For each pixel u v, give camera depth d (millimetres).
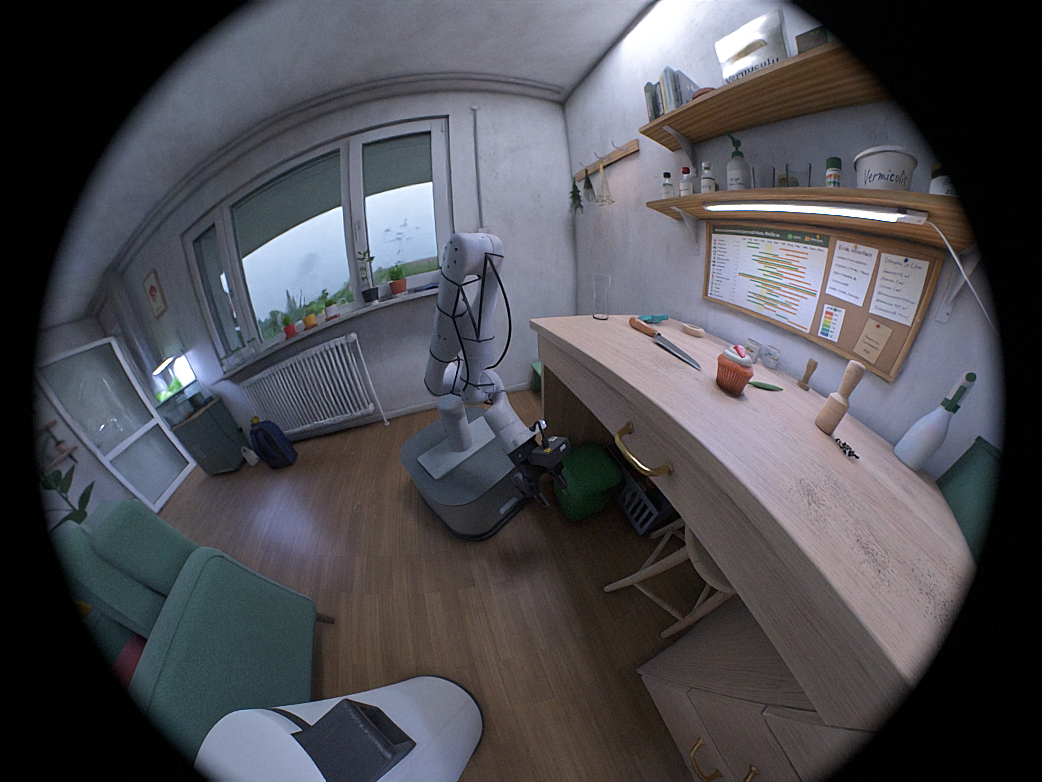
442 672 318
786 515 80
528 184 951
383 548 717
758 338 402
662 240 640
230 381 800
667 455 246
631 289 955
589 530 798
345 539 712
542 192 1002
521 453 484
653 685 176
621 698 208
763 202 150
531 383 1778
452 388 669
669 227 571
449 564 694
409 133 536
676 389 269
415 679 251
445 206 936
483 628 477
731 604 287
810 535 53
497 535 814
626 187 645
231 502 631
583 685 275
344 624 377
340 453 1225
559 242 1241
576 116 553
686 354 373
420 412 1611
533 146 770
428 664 335
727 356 240
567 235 1221
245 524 556
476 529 746
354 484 1010
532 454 441
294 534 645
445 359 550
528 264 1287
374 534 769
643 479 969
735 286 419
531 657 383
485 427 931
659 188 497
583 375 437
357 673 232
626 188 648
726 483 145
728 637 165
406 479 1070
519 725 173
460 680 301
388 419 1555
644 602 485
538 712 210
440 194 877
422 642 403
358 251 907
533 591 601
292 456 1098
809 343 230
